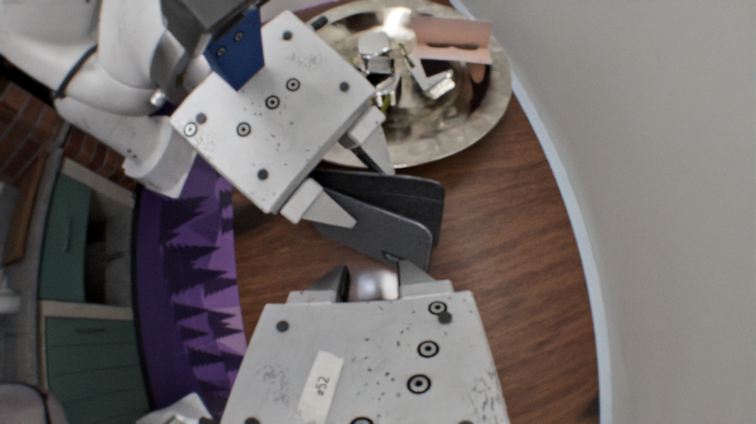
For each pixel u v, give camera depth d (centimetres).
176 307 34.4
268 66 12.8
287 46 13.1
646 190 18.6
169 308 34.5
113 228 97.5
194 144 11.8
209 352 31.9
